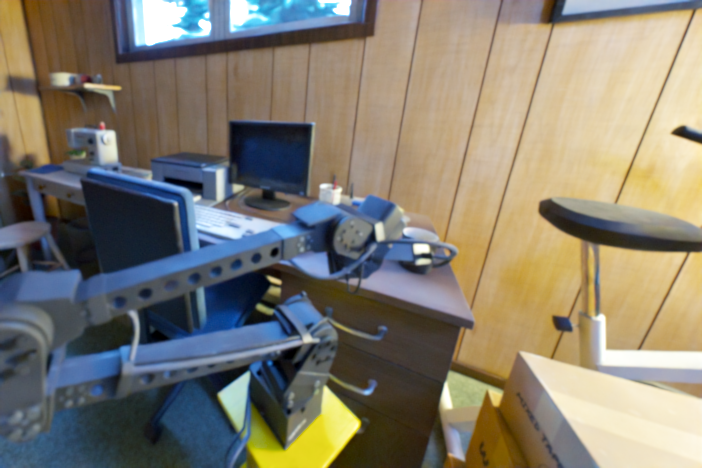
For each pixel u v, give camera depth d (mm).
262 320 1457
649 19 733
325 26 1116
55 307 246
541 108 872
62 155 2388
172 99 1622
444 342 574
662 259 819
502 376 1098
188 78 1530
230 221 905
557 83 842
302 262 712
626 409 434
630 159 805
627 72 771
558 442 425
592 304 693
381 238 382
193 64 1492
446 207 1061
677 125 750
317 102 1212
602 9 764
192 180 1179
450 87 972
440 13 940
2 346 211
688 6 689
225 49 1363
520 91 887
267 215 1016
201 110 1536
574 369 498
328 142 1228
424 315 563
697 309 807
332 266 503
